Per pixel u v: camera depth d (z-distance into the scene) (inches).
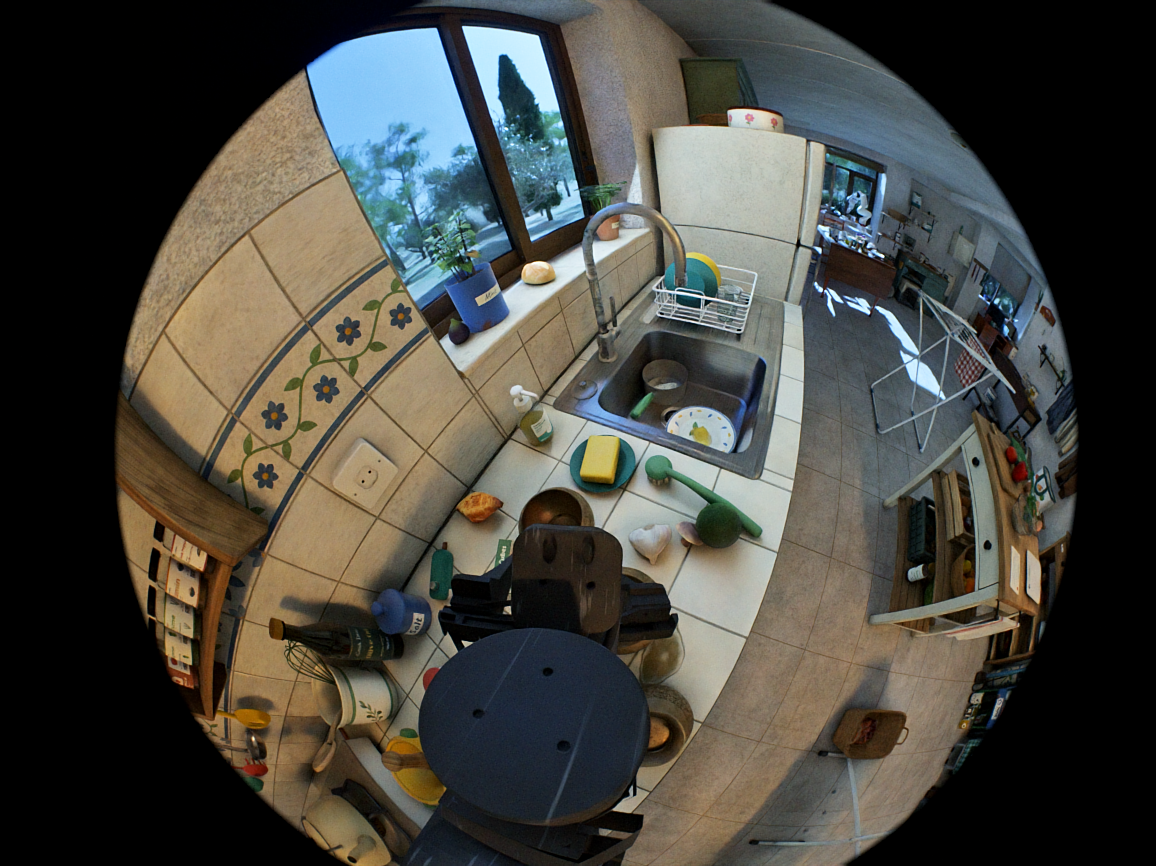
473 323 19.91
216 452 4.61
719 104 21.39
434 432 17.76
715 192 25.11
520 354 22.57
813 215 20.04
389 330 12.22
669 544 17.36
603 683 2.29
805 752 20.60
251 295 4.39
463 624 5.83
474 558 19.08
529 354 23.53
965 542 17.65
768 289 33.04
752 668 34.63
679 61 14.55
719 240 31.09
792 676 31.36
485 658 2.51
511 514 20.70
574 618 4.06
